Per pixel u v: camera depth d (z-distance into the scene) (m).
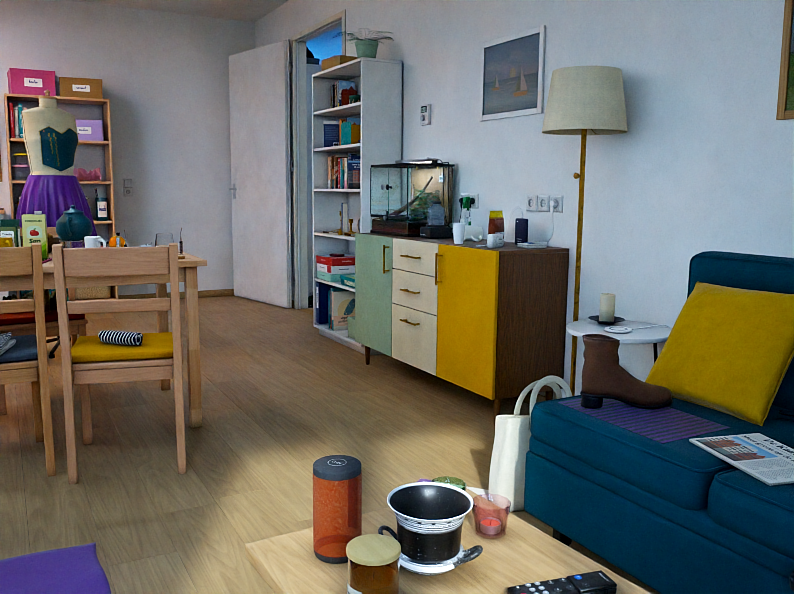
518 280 3.162
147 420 3.290
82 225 3.175
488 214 3.813
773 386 1.972
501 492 2.368
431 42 4.190
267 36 6.625
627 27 2.900
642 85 2.854
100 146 6.381
